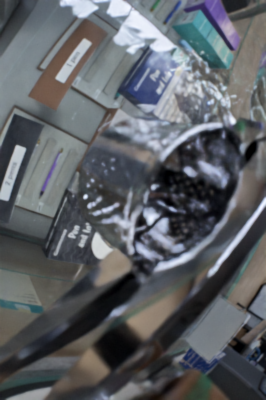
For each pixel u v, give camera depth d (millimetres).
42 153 532
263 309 4366
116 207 115
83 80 524
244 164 143
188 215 148
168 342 90
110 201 119
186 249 104
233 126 151
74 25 441
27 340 101
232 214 106
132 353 79
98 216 132
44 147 534
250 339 2284
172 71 404
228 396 1584
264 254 3728
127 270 109
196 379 62
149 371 71
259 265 3788
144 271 139
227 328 336
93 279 114
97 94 560
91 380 75
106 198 122
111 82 564
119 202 111
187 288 91
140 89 381
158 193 174
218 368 1775
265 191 105
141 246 181
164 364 73
